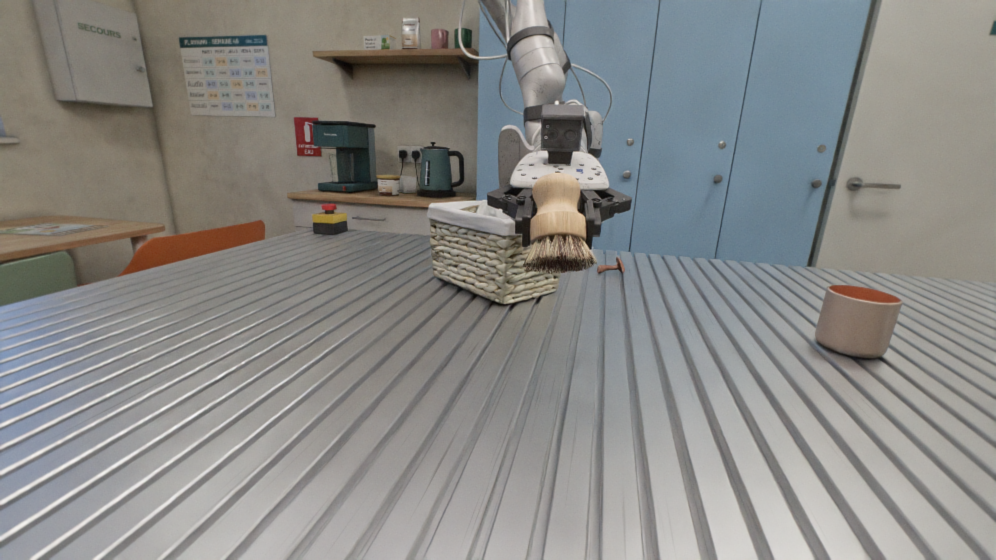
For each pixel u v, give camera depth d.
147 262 1.353
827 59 1.305
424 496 0.315
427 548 0.275
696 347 0.576
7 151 1.881
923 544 0.291
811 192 1.413
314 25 2.136
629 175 1.498
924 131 1.559
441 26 2.006
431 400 0.434
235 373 0.471
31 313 0.613
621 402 0.442
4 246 1.456
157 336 0.551
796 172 1.407
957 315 0.734
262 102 2.310
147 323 0.598
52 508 0.294
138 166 2.432
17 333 0.545
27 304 0.639
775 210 1.452
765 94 1.366
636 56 1.417
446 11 1.983
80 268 2.200
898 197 1.634
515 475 0.338
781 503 0.319
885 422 0.423
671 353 0.556
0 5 1.811
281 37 2.191
